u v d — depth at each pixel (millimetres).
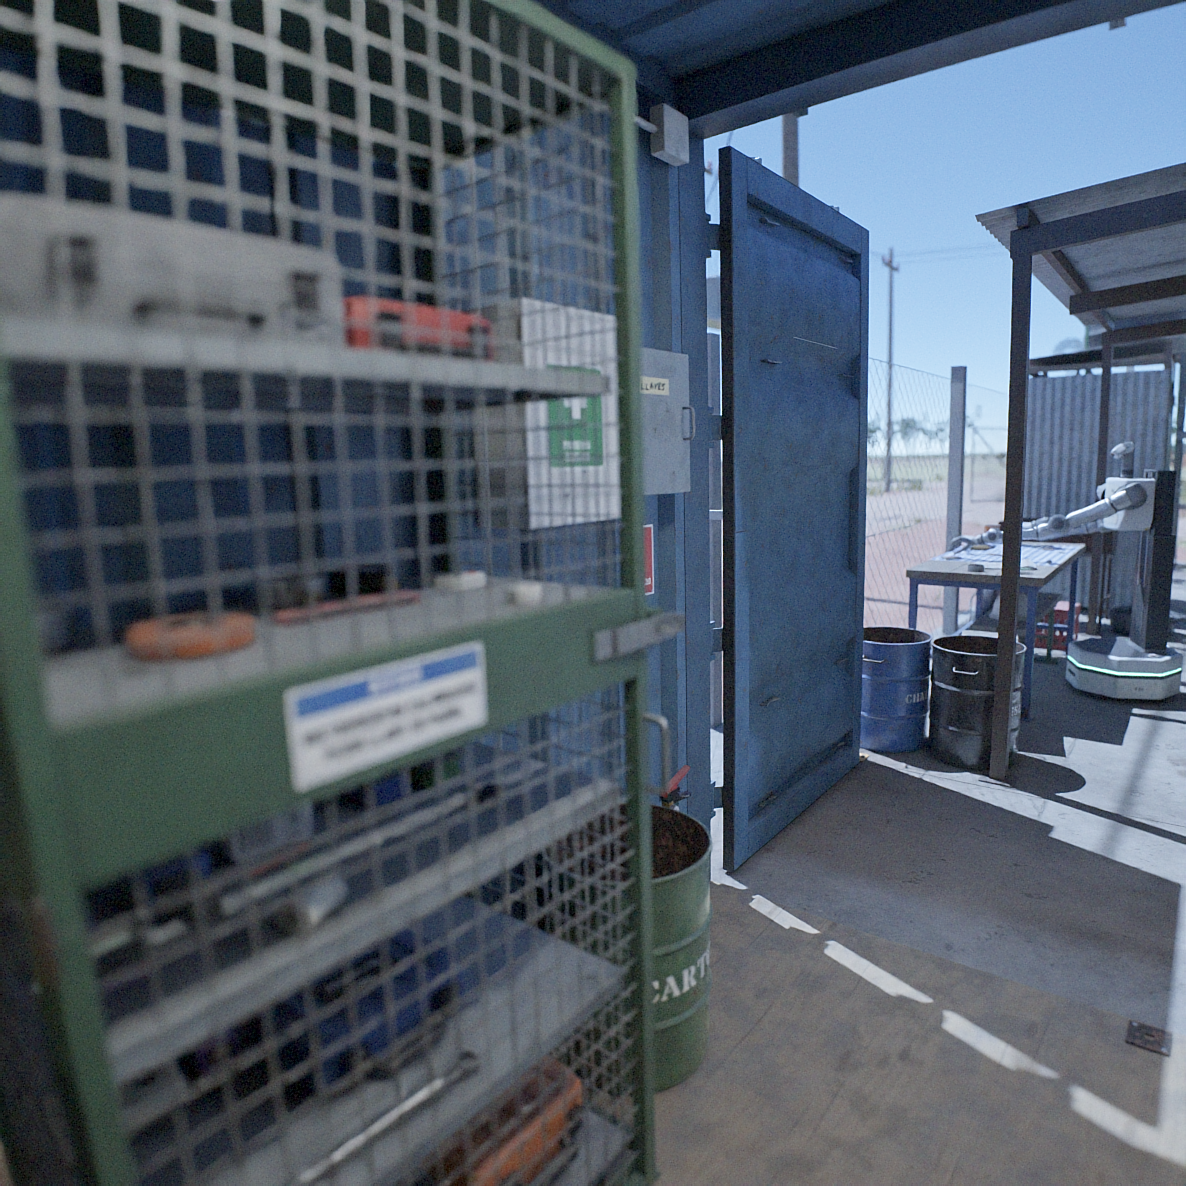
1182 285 3806
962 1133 1521
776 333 2541
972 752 3339
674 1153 1514
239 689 724
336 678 806
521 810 1246
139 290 754
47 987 636
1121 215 2673
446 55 1058
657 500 2213
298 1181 942
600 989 1239
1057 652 5255
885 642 3879
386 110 1219
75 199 1046
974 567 4021
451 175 1512
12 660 577
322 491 1350
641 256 2071
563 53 1021
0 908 760
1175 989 1896
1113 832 2733
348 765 824
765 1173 1459
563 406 1586
